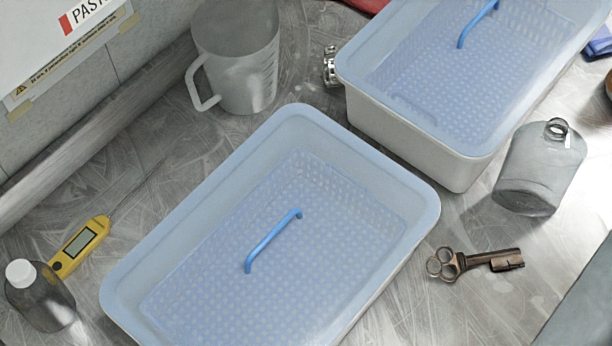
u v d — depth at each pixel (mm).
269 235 855
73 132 1052
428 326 972
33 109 981
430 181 1082
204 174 1095
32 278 883
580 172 1086
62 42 483
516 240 1032
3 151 981
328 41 1219
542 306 983
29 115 982
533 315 977
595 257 1990
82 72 1016
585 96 1154
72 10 474
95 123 1074
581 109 1142
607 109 1141
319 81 1178
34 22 455
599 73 1176
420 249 1028
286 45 1217
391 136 1070
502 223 1046
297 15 1249
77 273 1019
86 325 981
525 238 1034
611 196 1065
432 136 967
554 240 1031
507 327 970
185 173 1097
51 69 964
